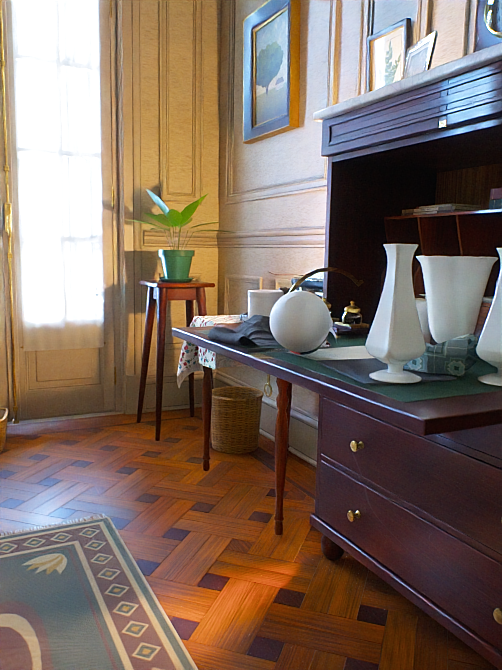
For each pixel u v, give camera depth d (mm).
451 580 1358
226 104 3430
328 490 1800
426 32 1969
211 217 3582
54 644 1431
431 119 1319
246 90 3100
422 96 1335
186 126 3437
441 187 1870
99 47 3215
